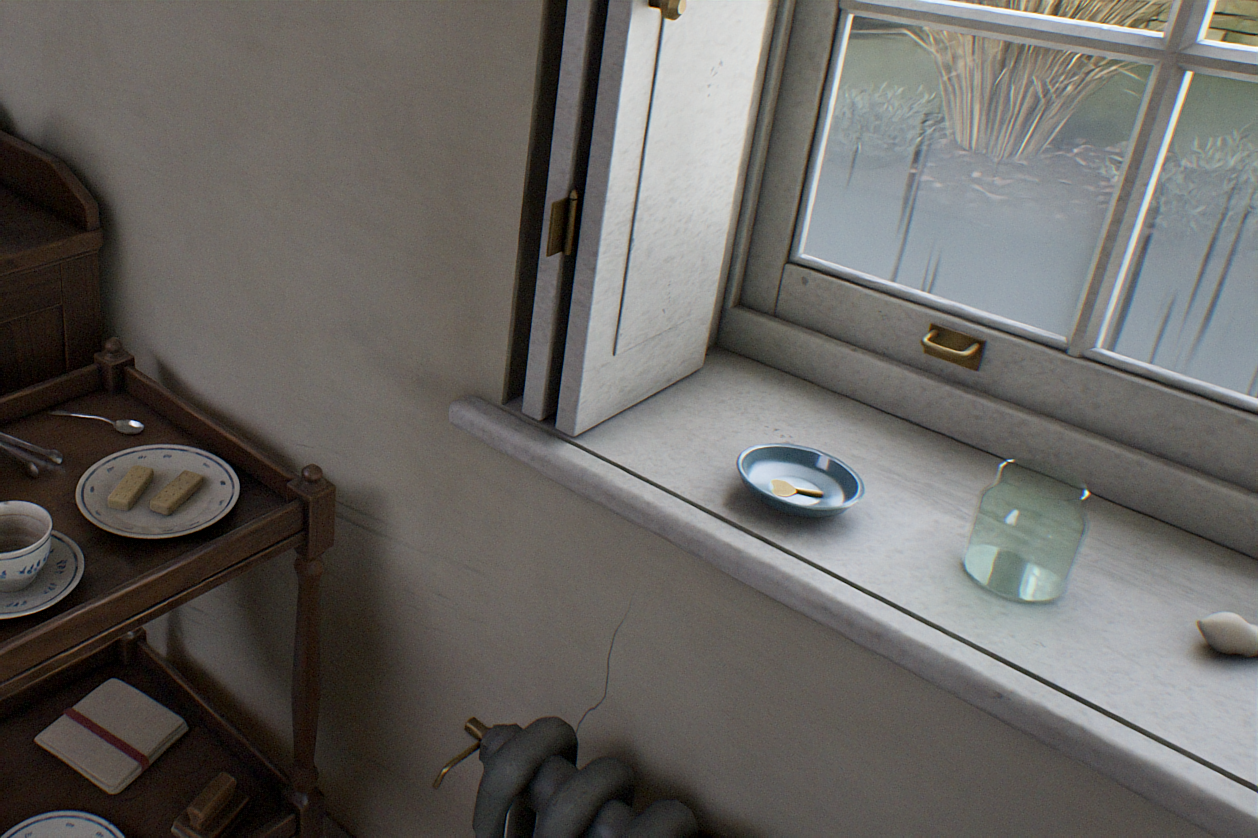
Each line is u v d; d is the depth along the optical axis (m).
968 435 1.091
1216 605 0.893
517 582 1.202
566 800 1.010
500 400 1.153
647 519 1.007
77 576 1.199
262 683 1.652
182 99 1.430
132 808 1.524
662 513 0.998
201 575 1.216
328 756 1.569
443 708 1.351
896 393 1.133
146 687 1.719
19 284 1.574
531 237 1.094
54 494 1.358
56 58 1.635
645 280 1.075
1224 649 0.838
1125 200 0.966
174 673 1.695
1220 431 0.955
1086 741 0.777
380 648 1.415
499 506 1.193
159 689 1.715
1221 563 0.939
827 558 0.940
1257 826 0.715
